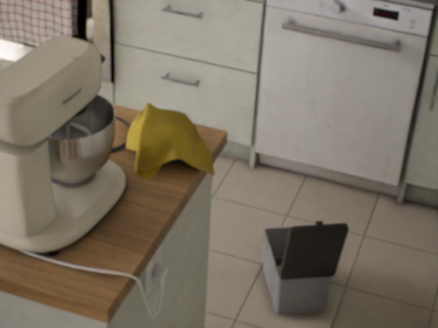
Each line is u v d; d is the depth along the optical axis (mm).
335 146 3465
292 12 3234
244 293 3087
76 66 1780
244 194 3552
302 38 3274
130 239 1881
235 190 3571
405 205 3546
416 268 3239
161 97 3639
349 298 3093
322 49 3269
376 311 3047
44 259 1811
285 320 2990
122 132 2213
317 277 2907
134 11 3472
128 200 1990
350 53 3240
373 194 3595
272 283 3020
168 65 3548
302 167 3672
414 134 3336
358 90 3306
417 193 3541
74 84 1781
